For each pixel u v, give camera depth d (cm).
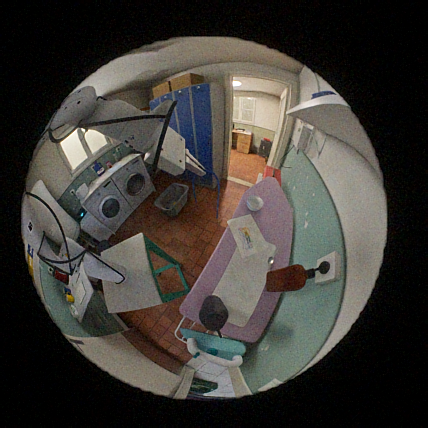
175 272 118.8
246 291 34.4
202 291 36.2
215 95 73.1
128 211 170.1
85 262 19.6
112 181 119.3
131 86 53.3
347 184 12.1
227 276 38.9
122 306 28.0
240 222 53.6
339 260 11.4
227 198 184.9
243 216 55.5
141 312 84.8
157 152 12.1
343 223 14.0
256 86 101.6
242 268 40.3
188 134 129.4
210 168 164.3
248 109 217.5
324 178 27.6
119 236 150.7
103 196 114.0
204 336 23.6
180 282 111.5
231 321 27.6
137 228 158.8
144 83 62.7
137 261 41.7
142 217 171.7
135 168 147.8
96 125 5.8
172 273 118.1
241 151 305.7
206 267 42.1
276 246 44.2
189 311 31.3
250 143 283.0
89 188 100.1
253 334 22.4
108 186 116.0
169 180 229.3
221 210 170.1
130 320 74.5
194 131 121.6
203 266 122.4
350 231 10.1
